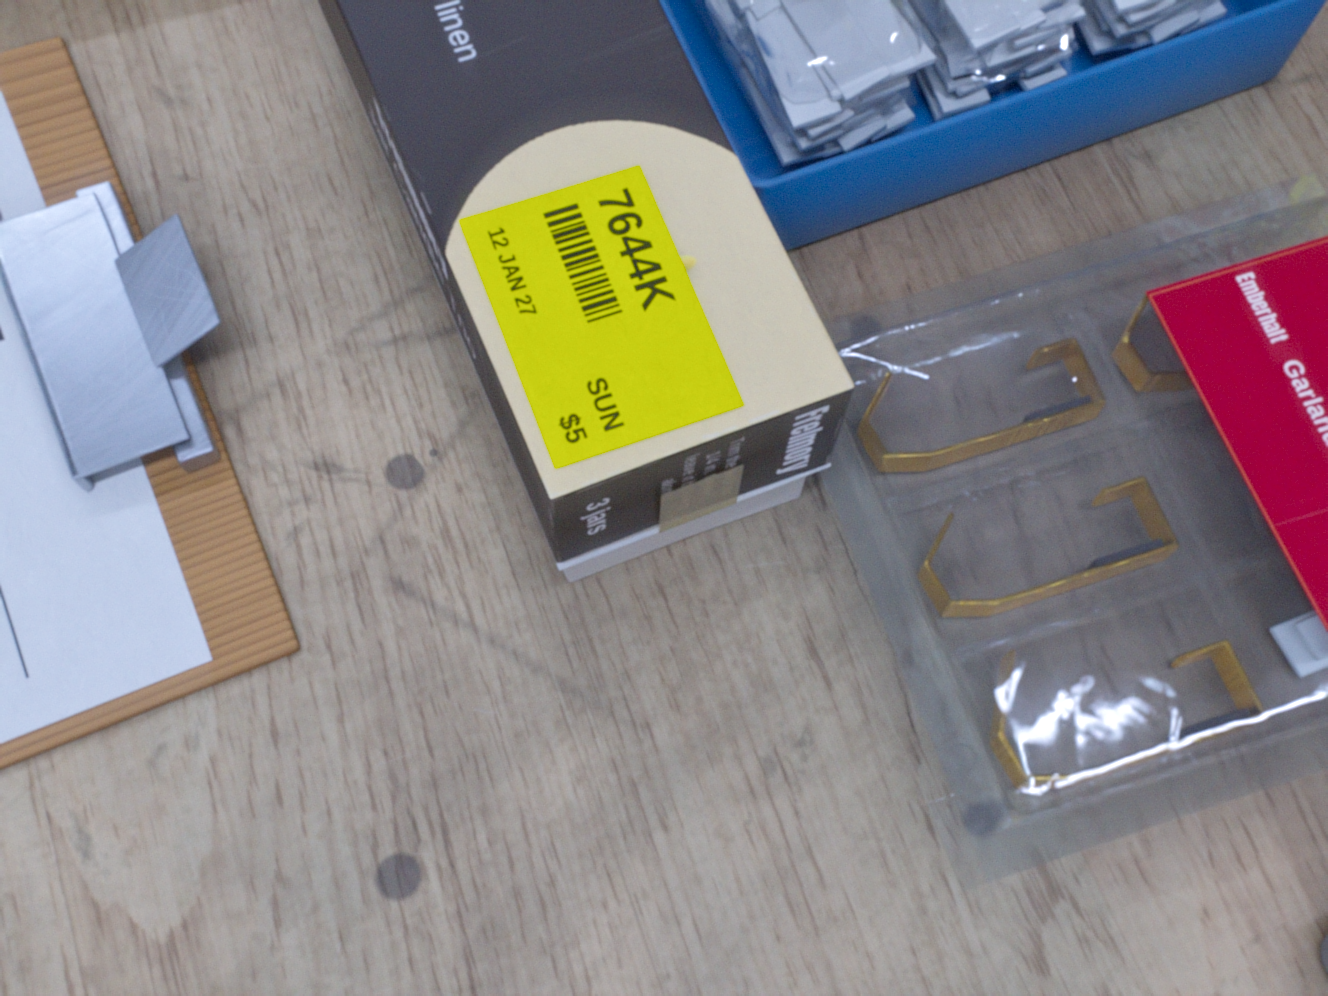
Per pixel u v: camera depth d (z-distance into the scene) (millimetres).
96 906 407
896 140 451
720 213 398
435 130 404
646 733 428
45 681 426
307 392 464
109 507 445
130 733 424
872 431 447
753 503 444
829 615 442
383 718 427
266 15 515
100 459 439
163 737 424
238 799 418
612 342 381
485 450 459
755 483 417
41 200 482
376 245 484
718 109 454
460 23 417
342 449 458
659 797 421
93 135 492
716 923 409
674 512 413
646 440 372
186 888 409
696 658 436
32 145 490
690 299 386
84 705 423
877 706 432
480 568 445
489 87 410
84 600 434
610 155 404
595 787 422
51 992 399
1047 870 417
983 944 409
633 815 419
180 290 449
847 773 425
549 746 426
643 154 404
